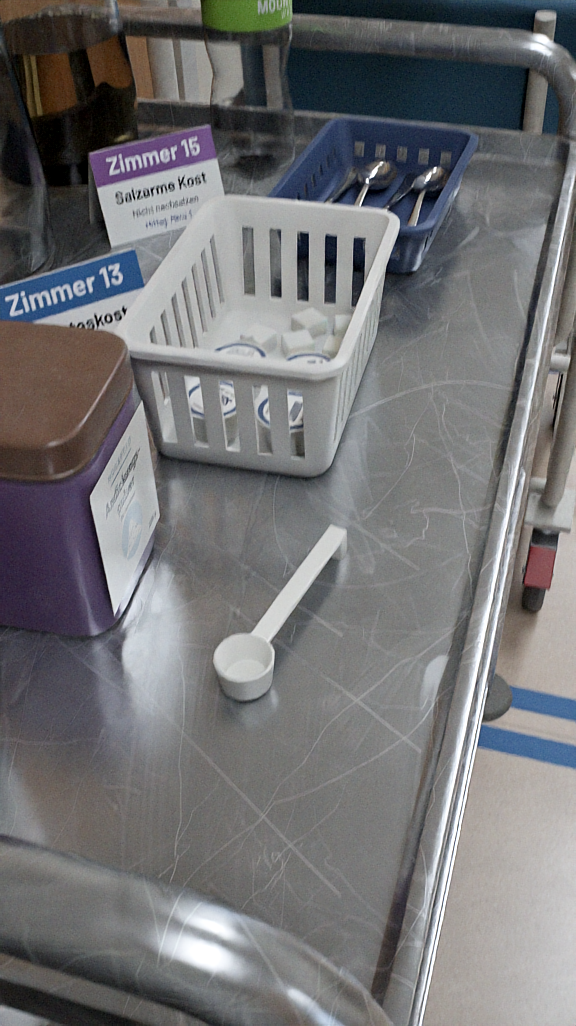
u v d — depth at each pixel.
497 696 1.253
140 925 0.211
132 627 0.445
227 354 0.466
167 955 0.208
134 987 0.211
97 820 0.376
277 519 0.494
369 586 0.460
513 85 1.108
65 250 0.699
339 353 0.465
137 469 0.441
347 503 0.502
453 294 0.644
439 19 1.075
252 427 0.496
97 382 0.395
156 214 0.707
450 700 0.409
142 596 0.459
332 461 0.526
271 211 0.583
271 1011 0.209
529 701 1.472
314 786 0.385
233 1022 0.210
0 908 0.216
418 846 0.362
